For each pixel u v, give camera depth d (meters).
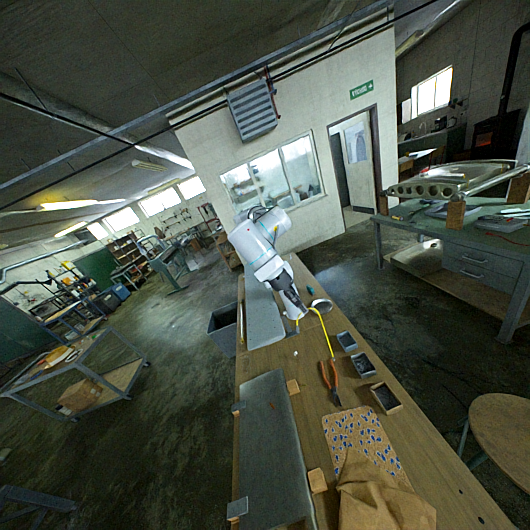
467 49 4.217
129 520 1.276
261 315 1.163
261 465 0.639
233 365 2.060
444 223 1.504
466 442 1.009
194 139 2.831
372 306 2.013
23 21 1.158
